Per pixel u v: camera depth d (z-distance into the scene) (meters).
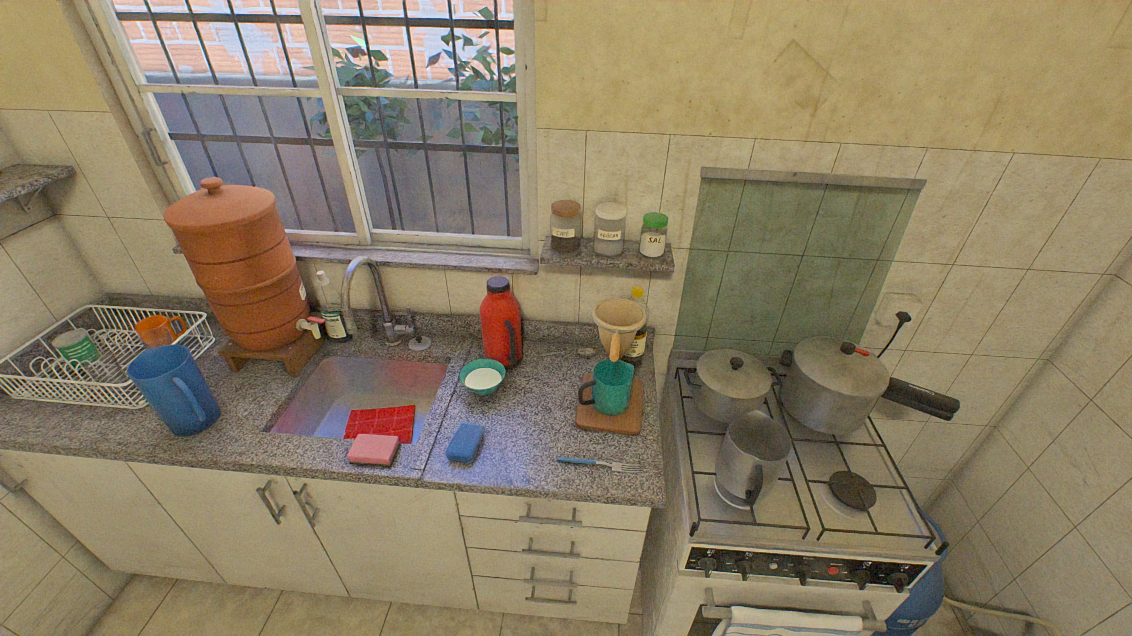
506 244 1.449
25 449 1.167
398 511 1.252
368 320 1.525
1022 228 1.215
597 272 1.390
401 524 1.289
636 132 1.154
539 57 1.074
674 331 1.493
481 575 1.424
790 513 1.070
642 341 1.371
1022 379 1.499
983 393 1.544
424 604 1.575
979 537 1.656
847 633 1.060
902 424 1.652
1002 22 0.967
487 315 1.304
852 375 1.128
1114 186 1.136
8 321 1.313
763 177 1.132
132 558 1.556
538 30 1.043
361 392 1.562
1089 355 1.323
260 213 1.153
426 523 1.276
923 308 1.376
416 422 1.480
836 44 1.015
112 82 1.214
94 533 1.474
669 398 1.375
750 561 1.048
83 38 1.139
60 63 1.156
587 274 1.397
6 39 1.131
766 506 1.083
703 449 1.208
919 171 1.154
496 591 1.478
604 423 1.241
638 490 1.101
